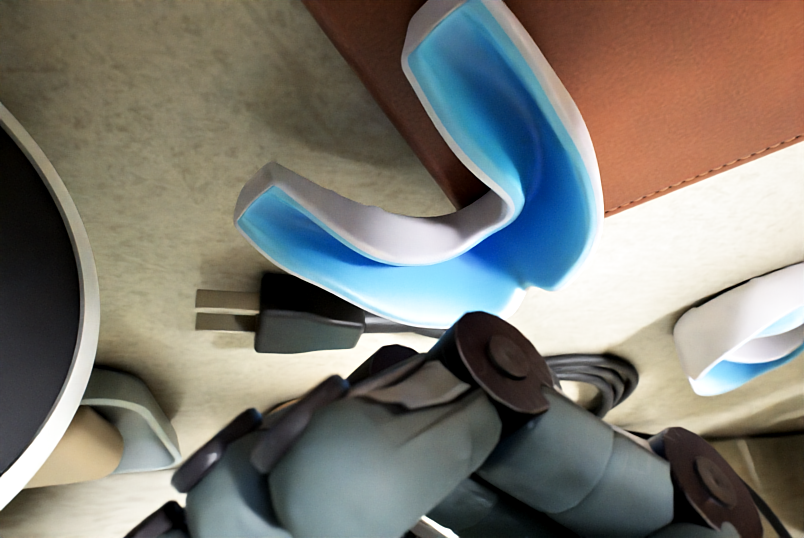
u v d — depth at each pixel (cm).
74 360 9.3
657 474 6.4
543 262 11.5
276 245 11.3
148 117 11.0
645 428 33.9
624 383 26.9
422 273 12.7
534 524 7.5
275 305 15.1
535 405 6.0
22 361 8.6
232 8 9.4
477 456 5.5
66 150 11.4
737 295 19.4
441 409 5.2
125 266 14.8
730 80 10.5
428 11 8.3
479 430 5.5
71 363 9.3
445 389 5.7
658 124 11.2
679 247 17.4
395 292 12.4
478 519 7.4
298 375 21.7
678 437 7.1
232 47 10.0
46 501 26.6
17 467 7.8
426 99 8.6
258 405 23.6
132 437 23.7
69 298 9.6
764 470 36.7
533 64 7.9
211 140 11.7
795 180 15.3
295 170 12.7
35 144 10.1
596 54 9.6
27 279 9.1
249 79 10.6
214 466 5.4
